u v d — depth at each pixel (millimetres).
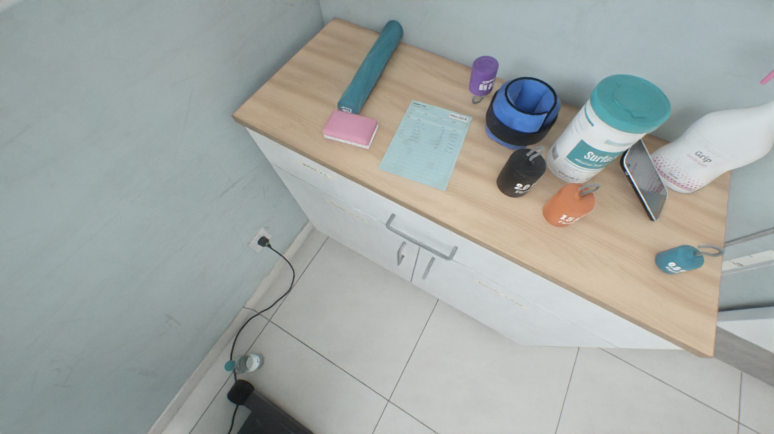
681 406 1094
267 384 1122
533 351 1172
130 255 643
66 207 500
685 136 508
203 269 868
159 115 564
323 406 1092
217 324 1067
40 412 626
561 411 1087
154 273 721
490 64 571
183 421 1072
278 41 730
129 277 666
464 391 1113
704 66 495
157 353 860
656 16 474
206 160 704
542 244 522
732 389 1117
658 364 1153
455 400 1101
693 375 1137
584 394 1110
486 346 1179
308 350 1172
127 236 618
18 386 563
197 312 935
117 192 560
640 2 470
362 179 579
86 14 416
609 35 526
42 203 469
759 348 952
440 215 546
